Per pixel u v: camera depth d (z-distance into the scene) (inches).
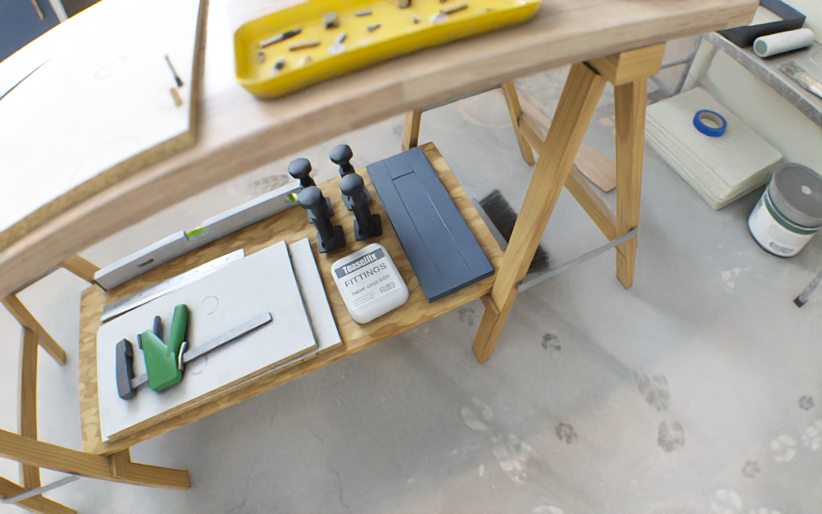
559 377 39.75
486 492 33.61
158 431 25.72
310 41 14.55
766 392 38.50
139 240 47.46
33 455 17.42
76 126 11.79
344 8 16.16
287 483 32.92
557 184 24.59
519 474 34.56
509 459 35.31
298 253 34.60
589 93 20.24
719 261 47.52
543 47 15.48
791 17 41.63
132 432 25.06
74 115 12.23
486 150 56.94
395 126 59.64
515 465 35.01
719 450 35.44
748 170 49.65
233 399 27.82
